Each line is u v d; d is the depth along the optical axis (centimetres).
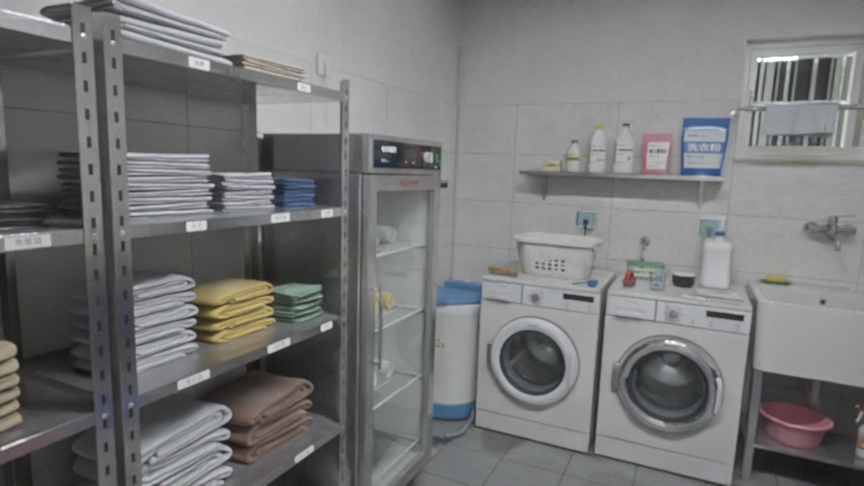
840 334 230.0
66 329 141.3
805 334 235.6
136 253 157.2
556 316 270.2
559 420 275.7
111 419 109.5
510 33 331.9
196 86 147.8
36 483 138.1
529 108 331.9
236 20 182.6
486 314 286.4
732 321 237.8
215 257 183.5
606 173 295.6
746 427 271.3
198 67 120.8
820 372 235.3
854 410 277.5
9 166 126.2
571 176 325.7
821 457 241.2
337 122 237.8
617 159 297.8
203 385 183.9
